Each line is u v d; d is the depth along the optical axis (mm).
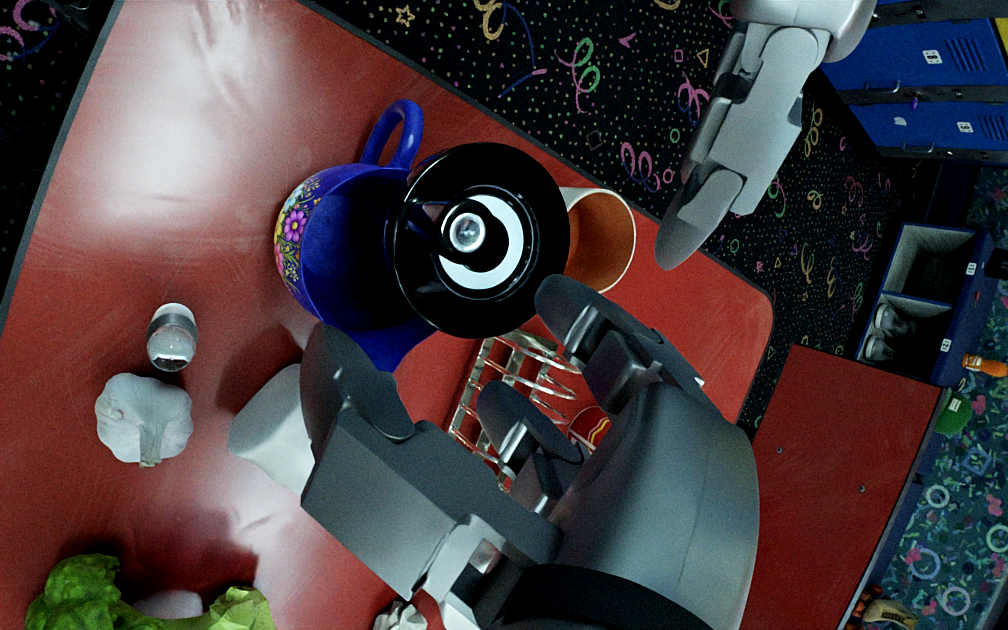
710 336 619
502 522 111
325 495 118
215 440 367
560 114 1314
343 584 445
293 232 279
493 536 109
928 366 2321
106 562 314
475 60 1172
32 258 288
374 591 462
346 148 369
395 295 366
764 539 934
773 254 1894
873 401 860
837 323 2261
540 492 185
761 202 1794
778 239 1891
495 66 1199
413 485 109
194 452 361
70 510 325
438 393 450
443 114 398
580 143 1363
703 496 107
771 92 144
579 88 1325
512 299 282
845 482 856
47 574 323
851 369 906
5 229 810
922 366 2343
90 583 285
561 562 100
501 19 1180
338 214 373
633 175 1476
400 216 240
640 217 522
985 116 1412
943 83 1387
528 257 287
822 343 2227
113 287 315
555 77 1283
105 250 308
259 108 335
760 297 654
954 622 1904
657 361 164
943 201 2488
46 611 274
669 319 576
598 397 174
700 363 621
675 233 195
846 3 119
